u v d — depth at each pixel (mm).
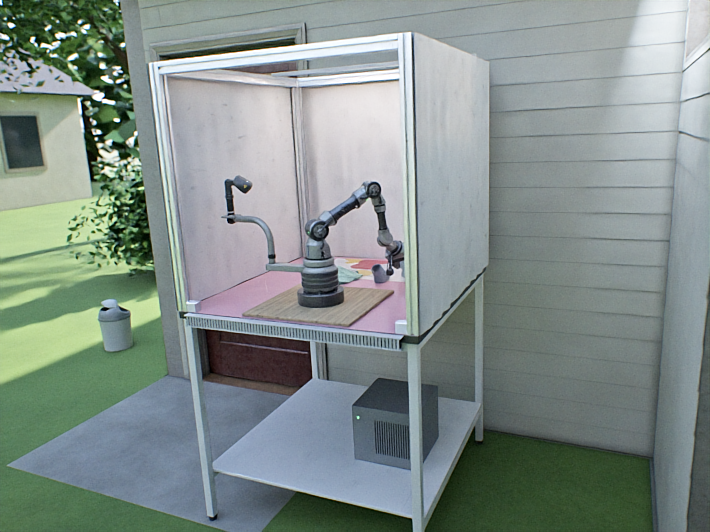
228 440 3062
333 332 1924
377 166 2844
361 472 2324
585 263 2658
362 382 3304
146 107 3508
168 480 2730
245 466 2405
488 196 2643
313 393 3045
